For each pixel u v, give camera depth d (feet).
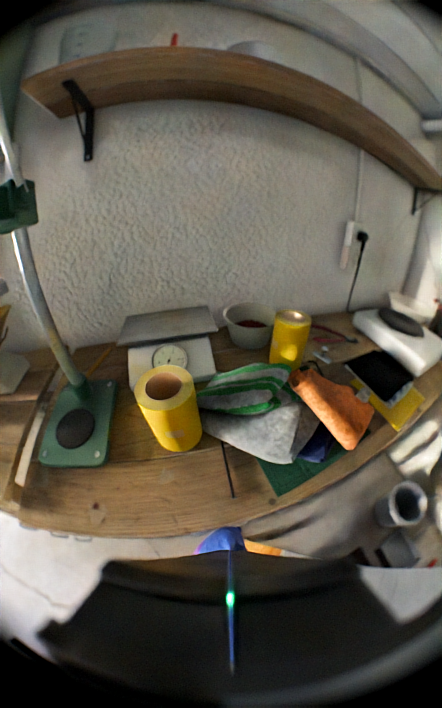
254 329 1.431
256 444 0.802
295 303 2.102
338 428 0.785
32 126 0.408
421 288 2.264
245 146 1.102
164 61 0.324
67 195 0.902
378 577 0.279
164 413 0.676
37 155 0.592
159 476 0.747
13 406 0.798
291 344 1.266
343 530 1.962
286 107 0.819
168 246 1.424
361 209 1.649
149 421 0.740
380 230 1.868
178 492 0.693
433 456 1.952
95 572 1.118
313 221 1.620
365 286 2.300
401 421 0.946
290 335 1.234
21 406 0.822
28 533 1.110
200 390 1.235
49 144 0.590
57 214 0.948
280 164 1.246
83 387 0.988
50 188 0.807
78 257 1.204
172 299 1.681
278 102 0.767
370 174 1.413
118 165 0.934
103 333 1.633
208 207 1.337
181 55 0.301
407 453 2.537
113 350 1.538
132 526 0.518
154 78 0.447
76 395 0.969
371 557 1.394
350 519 2.103
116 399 1.111
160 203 1.215
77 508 0.508
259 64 0.395
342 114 0.733
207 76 0.502
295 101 0.723
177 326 1.388
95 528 0.460
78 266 1.243
